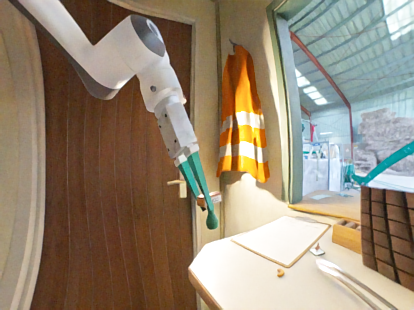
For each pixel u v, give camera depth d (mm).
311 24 7039
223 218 1137
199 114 1091
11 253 617
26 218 627
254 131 778
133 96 935
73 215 741
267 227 568
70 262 730
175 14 1002
